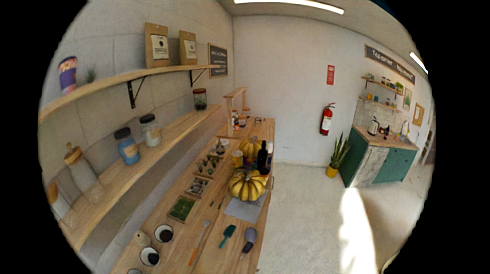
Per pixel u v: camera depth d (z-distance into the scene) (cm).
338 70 145.4
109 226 31.1
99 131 33.4
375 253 47.6
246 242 48.9
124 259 27.9
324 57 144.4
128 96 45.9
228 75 170.9
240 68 186.1
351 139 171.7
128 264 26.4
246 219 60.5
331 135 191.5
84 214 15.9
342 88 154.7
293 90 180.4
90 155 29.1
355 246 75.6
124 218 41.5
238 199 72.6
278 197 172.9
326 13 91.1
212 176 85.9
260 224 57.4
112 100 37.9
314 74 160.7
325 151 206.5
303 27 133.0
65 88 12.3
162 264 33.8
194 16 75.3
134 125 51.8
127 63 40.5
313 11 97.9
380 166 125.4
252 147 101.0
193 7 69.8
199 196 71.1
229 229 55.3
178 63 75.5
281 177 208.1
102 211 20.7
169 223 55.5
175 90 78.5
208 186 80.1
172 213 59.9
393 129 137.9
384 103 131.8
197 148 115.2
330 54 139.0
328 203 148.3
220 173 92.8
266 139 134.1
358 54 120.3
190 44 67.6
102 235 25.1
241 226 57.0
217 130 156.2
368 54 110.8
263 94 195.4
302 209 149.2
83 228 11.8
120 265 23.4
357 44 113.1
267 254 101.7
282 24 139.6
